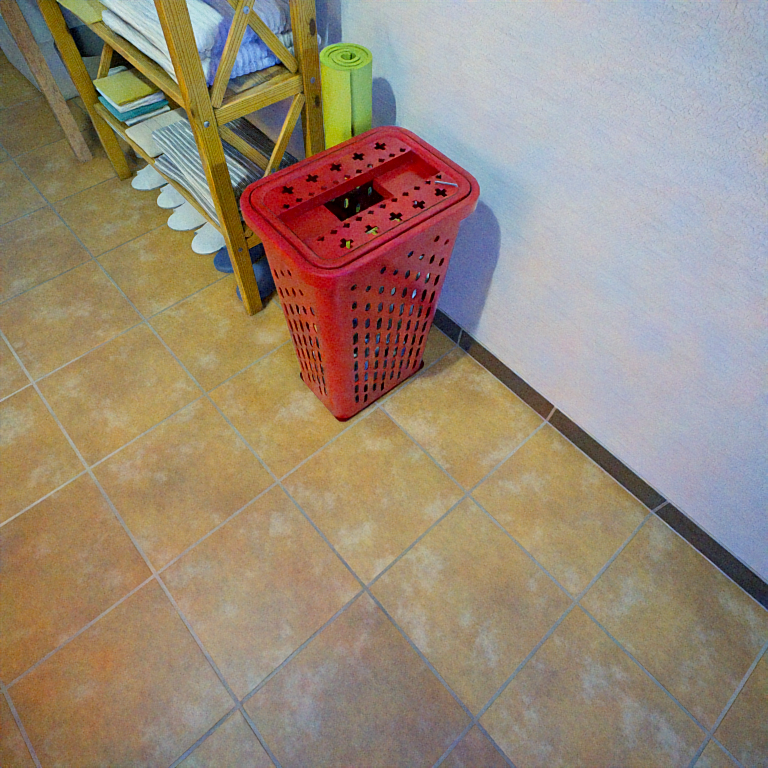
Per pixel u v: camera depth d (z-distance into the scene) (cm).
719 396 89.4
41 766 91.3
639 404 104.8
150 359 137.5
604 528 117.6
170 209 168.7
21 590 106.4
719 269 77.0
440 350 142.5
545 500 120.7
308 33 101.1
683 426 99.3
